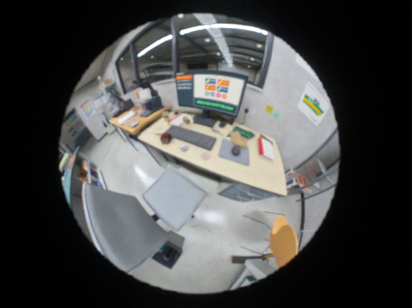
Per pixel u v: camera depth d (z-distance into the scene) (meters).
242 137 0.561
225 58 4.949
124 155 1.333
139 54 1.988
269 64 0.191
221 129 0.659
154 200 0.516
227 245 0.510
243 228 0.640
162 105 0.879
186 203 0.530
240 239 0.541
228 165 0.438
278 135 0.580
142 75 4.410
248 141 0.577
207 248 0.503
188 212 0.488
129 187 0.929
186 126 0.675
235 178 0.387
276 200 0.797
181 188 0.606
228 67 6.970
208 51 3.681
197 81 0.456
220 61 6.356
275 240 0.166
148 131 0.644
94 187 0.130
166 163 1.195
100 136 1.724
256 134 0.652
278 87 0.284
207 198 0.944
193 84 0.487
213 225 0.712
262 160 0.459
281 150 0.663
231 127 0.690
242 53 2.753
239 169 0.421
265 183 0.354
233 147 0.483
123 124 0.693
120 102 0.937
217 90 0.465
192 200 0.546
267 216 0.672
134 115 0.777
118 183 0.926
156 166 1.220
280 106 0.385
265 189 0.332
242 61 4.480
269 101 0.422
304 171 0.546
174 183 0.625
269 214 0.683
